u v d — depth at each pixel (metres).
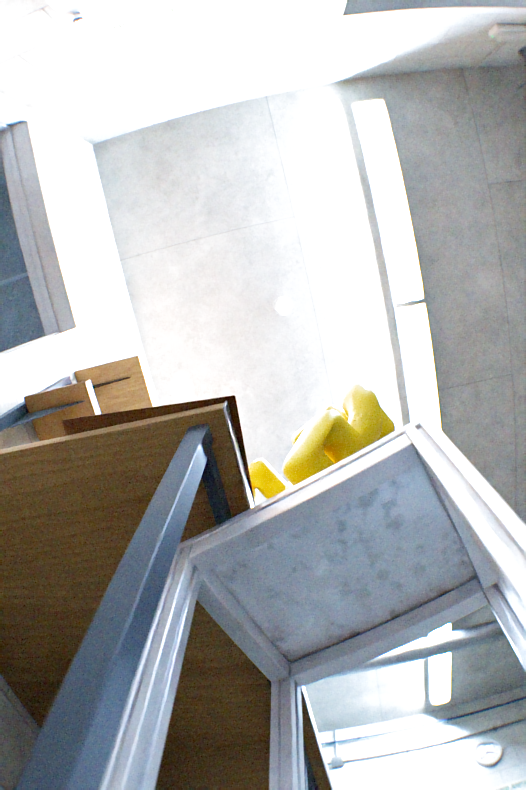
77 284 2.022
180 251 2.639
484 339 2.726
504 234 2.531
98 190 2.470
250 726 0.991
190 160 2.481
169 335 2.788
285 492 0.671
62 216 1.954
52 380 1.659
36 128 1.764
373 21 1.596
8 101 1.506
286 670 0.732
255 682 0.937
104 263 2.406
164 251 2.641
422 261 2.606
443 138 2.384
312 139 2.426
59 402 1.385
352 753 3.539
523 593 0.293
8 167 1.727
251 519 0.658
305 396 2.872
